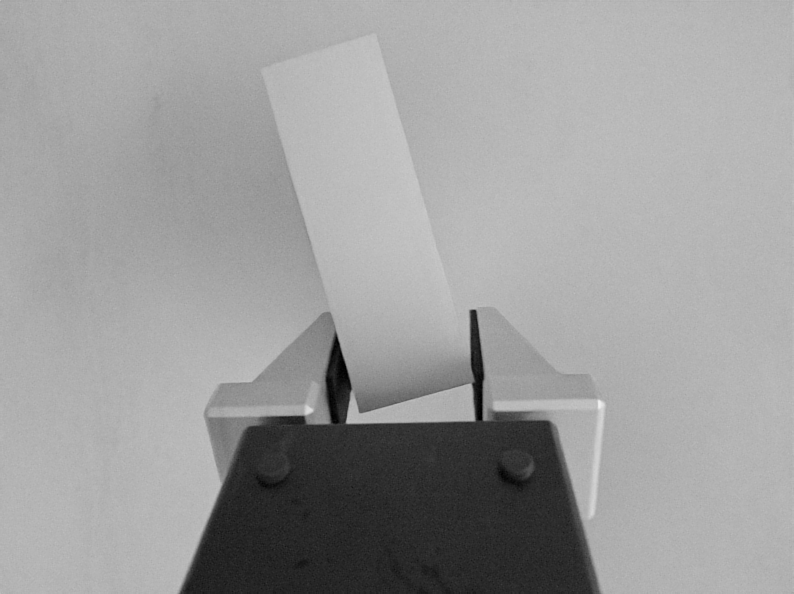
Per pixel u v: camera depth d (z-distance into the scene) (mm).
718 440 283
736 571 284
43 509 298
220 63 289
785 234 279
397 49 285
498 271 286
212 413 139
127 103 291
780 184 279
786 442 282
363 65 160
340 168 161
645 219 282
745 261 280
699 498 284
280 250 290
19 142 294
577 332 285
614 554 286
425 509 108
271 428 130
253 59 288
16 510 299
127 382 295
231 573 100
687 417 283
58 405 297
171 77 290
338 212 162
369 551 101
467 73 284
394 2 285
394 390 162
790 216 279
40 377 297
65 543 298
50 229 295
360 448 123
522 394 136
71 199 294
